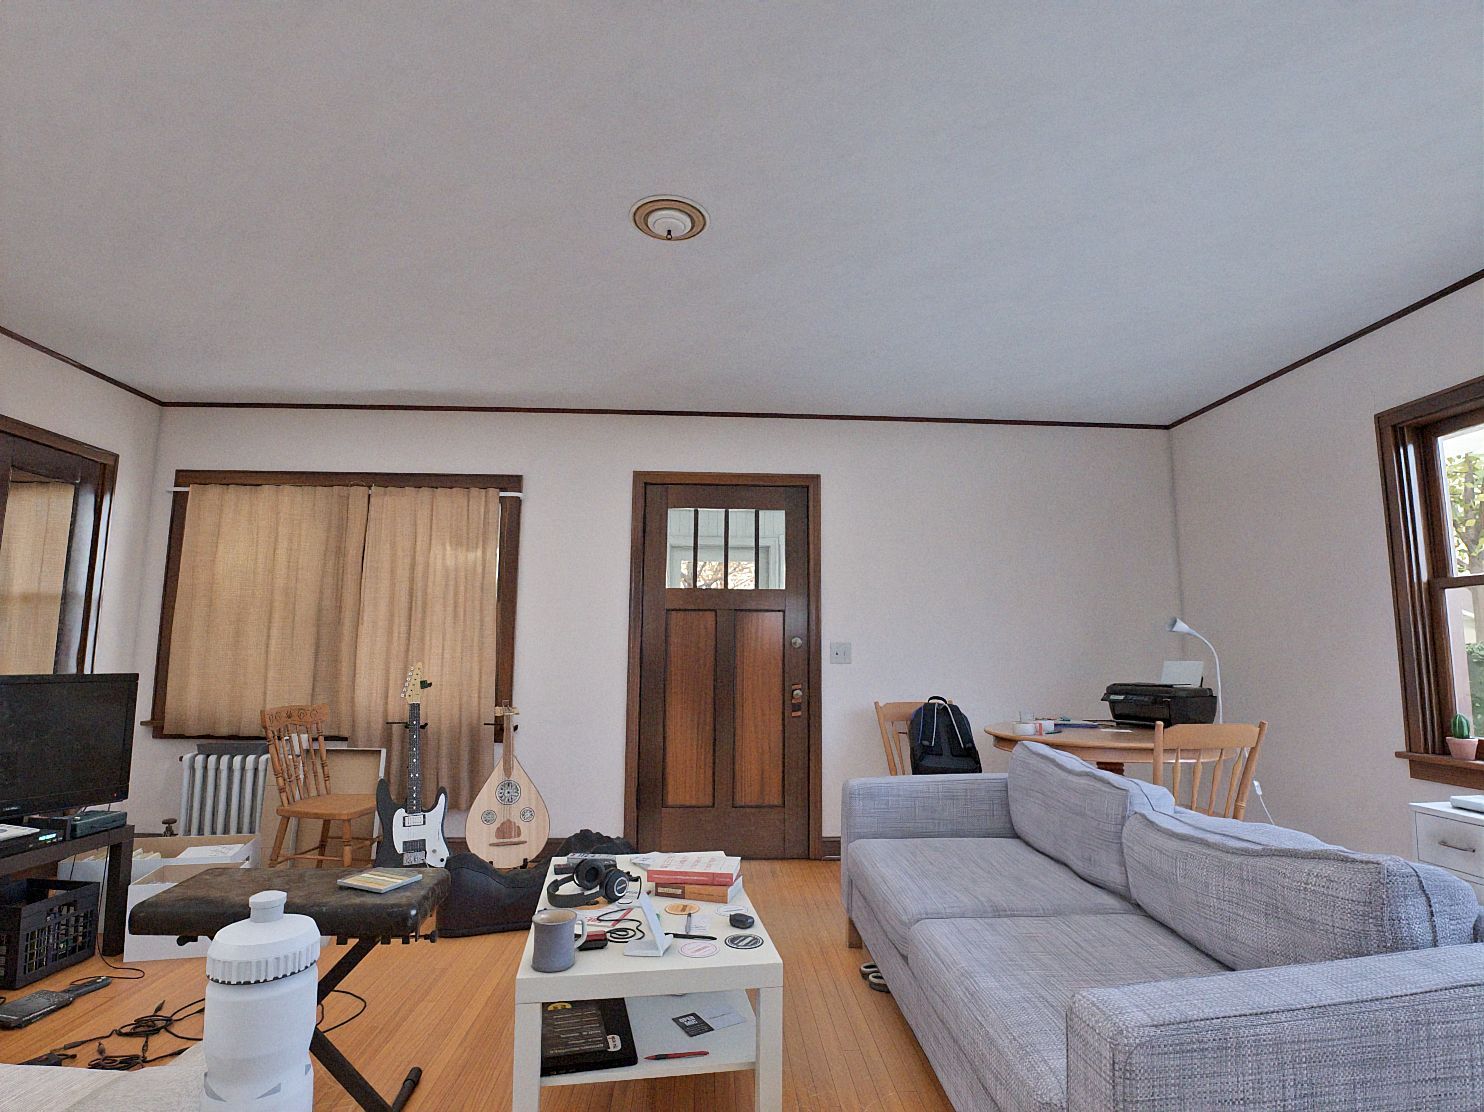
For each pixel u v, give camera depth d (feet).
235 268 8.530
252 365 11.531
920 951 5.765
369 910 5.197
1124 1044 3.100
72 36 5.137
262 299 9.316
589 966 5.016
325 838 11.166
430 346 10.835
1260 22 5.023
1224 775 12.599
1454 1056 3.208
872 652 13.459
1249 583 12.101
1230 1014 3.184
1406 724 9.113
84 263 8.343
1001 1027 4.360
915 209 7.387
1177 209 7.282
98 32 5.114
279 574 12.593
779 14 5.079
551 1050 5.140
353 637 12.593
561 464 13.566
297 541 12.880
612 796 12.880
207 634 12.509
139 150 6.416
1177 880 5.430
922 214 7.471
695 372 11.845
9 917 7.386
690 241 8.017
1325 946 4.087
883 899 6.952
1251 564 12.062
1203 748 9.164
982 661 13.554
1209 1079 3.097
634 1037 5.477
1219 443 12.879
